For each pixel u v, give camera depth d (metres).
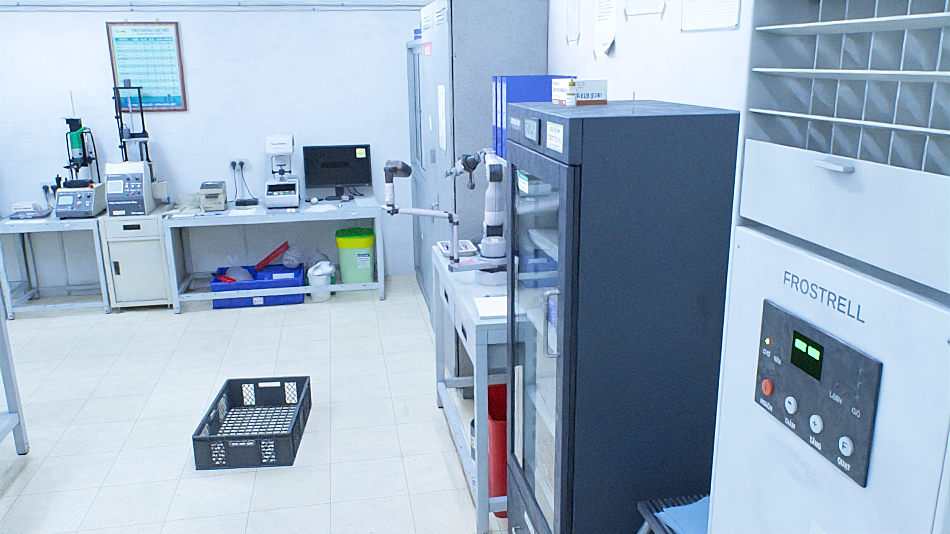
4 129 5.185
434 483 3.025
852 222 0.955
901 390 0.883
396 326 4.814
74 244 5.461
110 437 3.431
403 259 5.933
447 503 2.887
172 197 5.500
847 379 0.969
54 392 3.909
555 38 3.271
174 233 5.350
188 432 3.468
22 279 5.402
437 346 3.586
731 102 1.860
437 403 3.665
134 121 5.321
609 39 2.637
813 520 1.068
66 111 5.226
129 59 5.205
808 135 1.151
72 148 5.086
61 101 5.204
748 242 1.195
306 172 5.486
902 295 0.872
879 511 0.932
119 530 2.746
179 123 5.378
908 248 0.864
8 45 5.059
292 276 5.412
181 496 2.957
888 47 1.007
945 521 0.833
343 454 3.257
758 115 1.189
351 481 3.047
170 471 3.139
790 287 1.090
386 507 2.867
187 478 3.084
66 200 5.006
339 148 5.485
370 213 5.157
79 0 5.066
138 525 2.775
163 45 5.221
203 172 5.494
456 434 3.124
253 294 5.160
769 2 1.145
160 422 3.568
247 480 3.064
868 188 0.923
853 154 1.106
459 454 3.034
